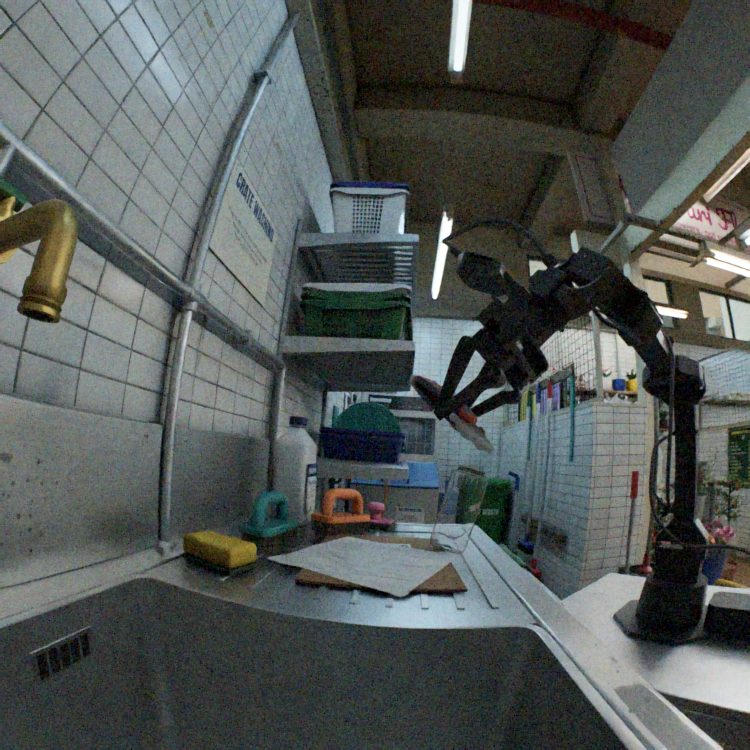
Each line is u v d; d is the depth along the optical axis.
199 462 0.662
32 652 0.176
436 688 0.327
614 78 1.424
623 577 0.694
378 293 1.188
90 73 0.267
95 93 0.290
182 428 0.604
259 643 0.352
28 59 0.176
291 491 0.845
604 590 0.636
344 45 1.555
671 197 1.228
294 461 0.858
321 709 0.327
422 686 0.329
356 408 2.097
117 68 0.307
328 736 0.316
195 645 0.353
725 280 1.724
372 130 2.217
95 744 0.196
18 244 0.155
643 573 1.199
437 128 2.143
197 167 0.581
